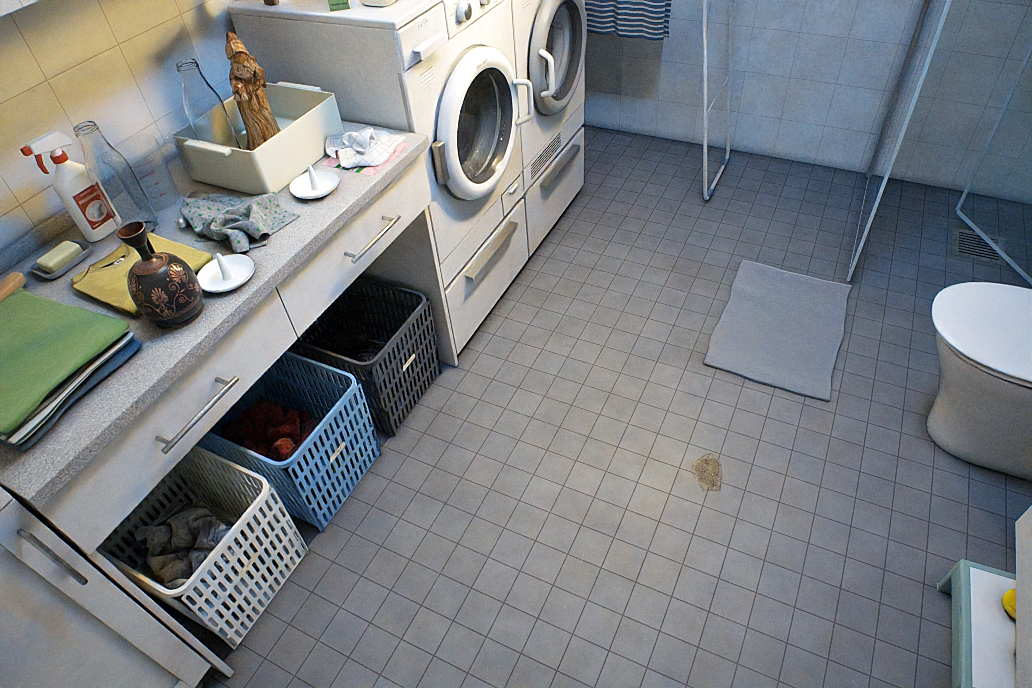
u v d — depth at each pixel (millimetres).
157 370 1159
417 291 2147
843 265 2587
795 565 1747
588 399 2203
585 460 2034
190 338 1213
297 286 1446
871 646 1586
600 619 1687
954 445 1915
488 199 2215
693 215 2890
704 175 2843
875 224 2758
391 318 2249
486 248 2312
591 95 3403
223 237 1393
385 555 1857
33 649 1091
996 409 1713
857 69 2750
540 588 1757
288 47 1715
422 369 2199
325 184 1555
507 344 2411
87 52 1454
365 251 1564
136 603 1269
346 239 1556
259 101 1564
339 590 1792
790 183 3015
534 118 2364
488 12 1879
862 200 2885
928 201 2849
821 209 2858
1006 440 1791
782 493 1902
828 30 2700
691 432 2078
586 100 3435
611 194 3049
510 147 2142
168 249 1389
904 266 2558
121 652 1275
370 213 1612
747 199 2948
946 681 1514
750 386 2191
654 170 3170
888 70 2698
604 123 3480
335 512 1960
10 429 1000
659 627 1661
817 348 2279
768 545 1794
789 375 2202
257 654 1682
